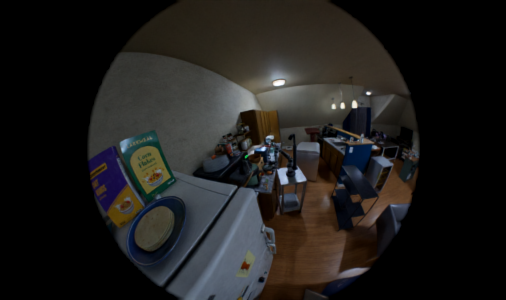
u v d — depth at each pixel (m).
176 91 0.587
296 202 1.521
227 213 0.196
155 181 0.269
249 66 1.083
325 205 1.413
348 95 1.897
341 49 0.423
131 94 0.222
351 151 1.324
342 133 2.237
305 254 0.715
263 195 1.241
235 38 0.492
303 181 1.218
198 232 0.142
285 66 1.151
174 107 0.598
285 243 0.998
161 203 0.203
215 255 0.096
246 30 0.407
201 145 0.900
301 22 0.260
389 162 0.629
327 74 1.273
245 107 2.018
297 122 4.018
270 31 0.431
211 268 0.070
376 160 0.923
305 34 0.403
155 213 0.149
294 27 0.342
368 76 0.676
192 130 0.796
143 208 0.164
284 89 2.451
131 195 0.133
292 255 0.770
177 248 0.090
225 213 0.196
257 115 1.813
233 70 1.116
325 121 3.554
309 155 2.059
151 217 0.130
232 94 1.504
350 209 0.762
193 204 0.230
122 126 0.210
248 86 1.945
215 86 1.083
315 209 1.428
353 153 1.317
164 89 0.474
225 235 0.139
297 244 0.921
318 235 0.926
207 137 0.984
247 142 1.654
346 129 3.333
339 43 0.342
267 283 0.414
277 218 1.506
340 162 1.701
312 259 0.594
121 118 0.193
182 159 0.685
